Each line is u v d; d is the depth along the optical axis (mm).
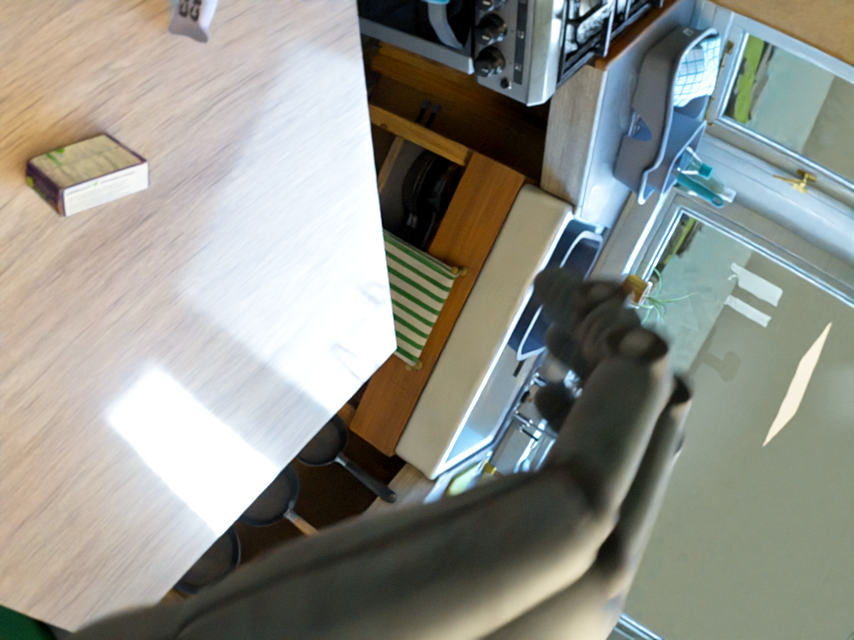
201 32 493
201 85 584
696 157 1686
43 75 436
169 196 626
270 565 83
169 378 767
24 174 468
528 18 862
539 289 149
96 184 464
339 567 82
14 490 615
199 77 577
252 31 599
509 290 1458
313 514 2107
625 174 1440
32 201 488
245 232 755
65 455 666
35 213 497
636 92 1287
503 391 1879
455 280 1521
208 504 992
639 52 1198
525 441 1945
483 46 952
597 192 1447
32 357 566
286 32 637
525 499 91
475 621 84
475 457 1795
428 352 1566
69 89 465
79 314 597
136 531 855
